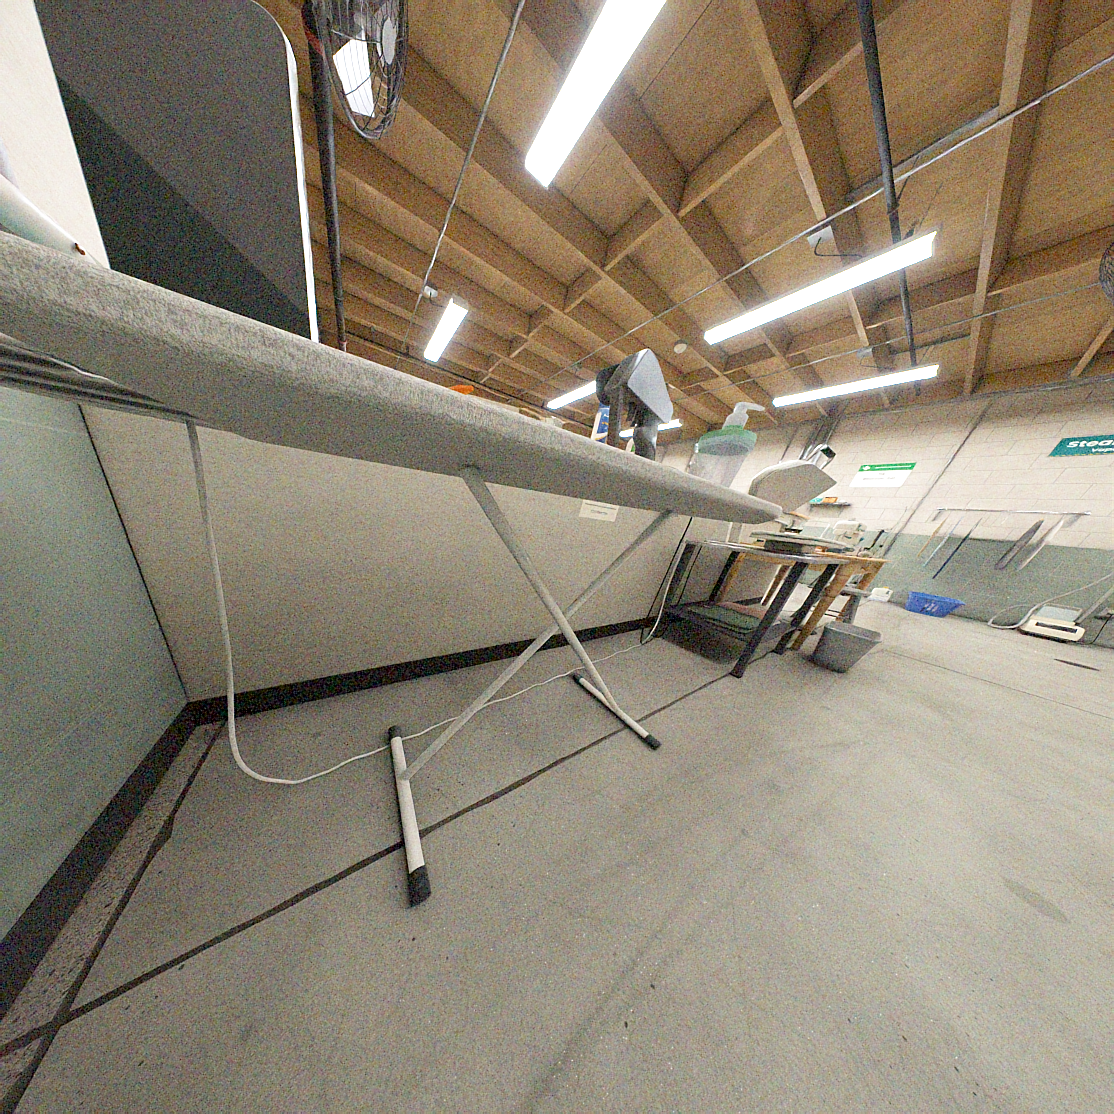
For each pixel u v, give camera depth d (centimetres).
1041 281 205.3
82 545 41.3
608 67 103.6
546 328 322.4
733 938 42.6
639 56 128.8
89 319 9.4
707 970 39.2
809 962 41.1
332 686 80.2
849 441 400.8
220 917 38.5
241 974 34.3
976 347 250.1
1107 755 99.6
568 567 111.3
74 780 38.5
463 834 51.6
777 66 115.9
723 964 39.9
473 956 37.8
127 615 48.7
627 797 62.5
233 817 49.9
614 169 171.1
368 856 46.9
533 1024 33.4
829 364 326.9
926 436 346.9
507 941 39.5
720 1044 33.6
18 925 31.5
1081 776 87.3
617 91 136.5
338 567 68.6
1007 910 50.4
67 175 41.9
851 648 133.5
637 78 135.2
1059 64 117.6
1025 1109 31.9
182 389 15.3
